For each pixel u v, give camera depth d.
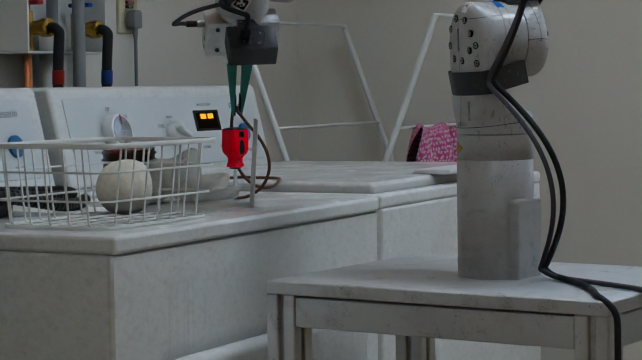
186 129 3.078
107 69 3.112
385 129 3.906
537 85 3.732
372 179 2.645
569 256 3.722
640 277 2.032
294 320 2.036
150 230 1.961
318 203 2.361
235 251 2.131
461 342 2.812
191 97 3.180
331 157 3.974
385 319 1.967
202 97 3.214
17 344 1.956
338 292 1.998
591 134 3.682
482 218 2.028
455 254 2.784
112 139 2.217
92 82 3.263
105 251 1.893
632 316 1.870
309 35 3.982
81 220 2.119
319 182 2.608
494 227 2.025
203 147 3.175
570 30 3.690
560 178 1.957
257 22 2.401
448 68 3.826
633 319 1.873
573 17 3.686
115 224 1.968
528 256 2.042
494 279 2.029
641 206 3.641
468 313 1.907
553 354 3.752
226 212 2.218
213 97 3.250
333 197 2.481
